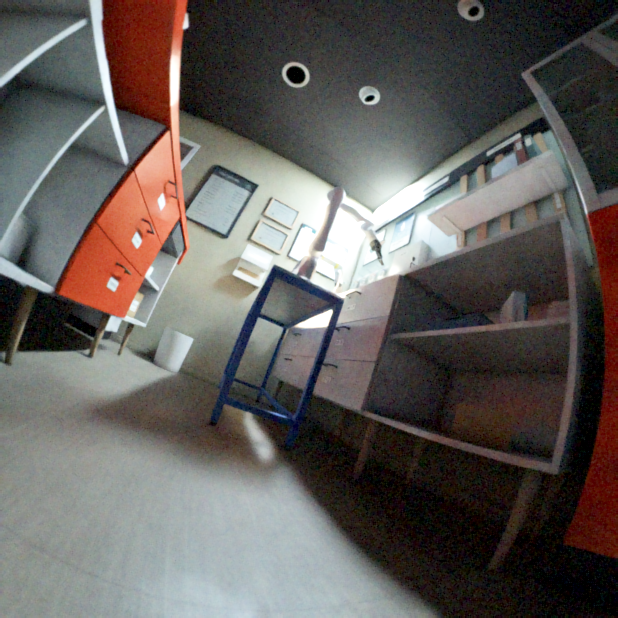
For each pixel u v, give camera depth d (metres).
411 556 0.385
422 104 1.537
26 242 0.393
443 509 0.715
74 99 0.299
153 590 0.146
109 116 0.373
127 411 0.649
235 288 2.255
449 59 1.094
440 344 0.854
